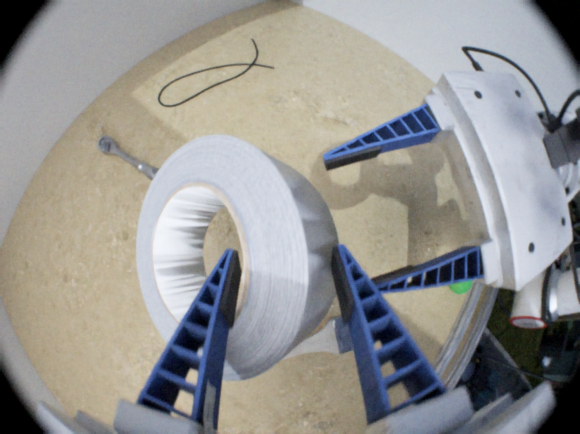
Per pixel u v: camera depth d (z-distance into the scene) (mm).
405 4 454
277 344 82
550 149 70
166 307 117
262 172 91
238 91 491
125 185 393
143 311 340
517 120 82
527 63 279
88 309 313
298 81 526
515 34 238
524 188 79
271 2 664
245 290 90
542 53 193
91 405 235
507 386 1199
